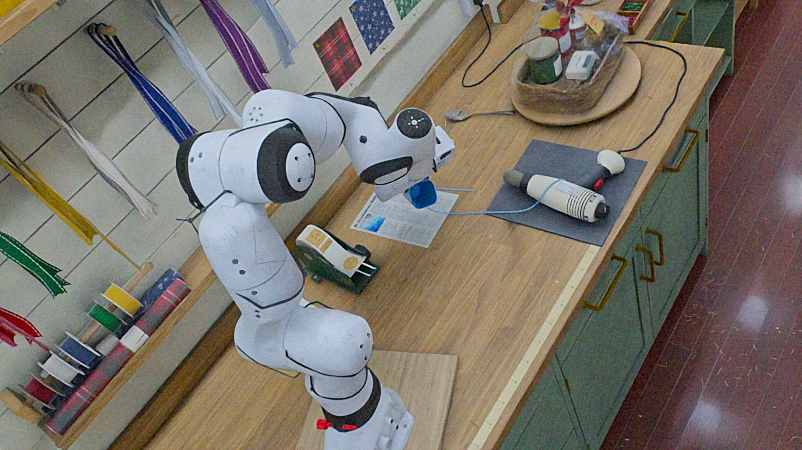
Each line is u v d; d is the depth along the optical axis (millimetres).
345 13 1647
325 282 1677
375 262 1664
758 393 2032
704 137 1944
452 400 1355
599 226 1506
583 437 1835
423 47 1952
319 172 1760
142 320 1343
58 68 1160
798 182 2455
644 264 1838
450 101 1975
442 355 1411
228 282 965
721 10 2624
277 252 973
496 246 1571
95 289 1330
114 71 1238
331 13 1612
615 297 1732
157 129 1339
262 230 949
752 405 2016
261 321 1018
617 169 1550
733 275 2305
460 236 1627
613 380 1931
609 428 2020
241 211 934
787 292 2204
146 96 1257
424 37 1942
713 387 2087
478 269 1545
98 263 1320
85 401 1271
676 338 2228
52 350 1295
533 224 1572
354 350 1053
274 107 994
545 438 1593
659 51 1816
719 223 2454
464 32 2056
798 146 2555
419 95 1966
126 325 1355
